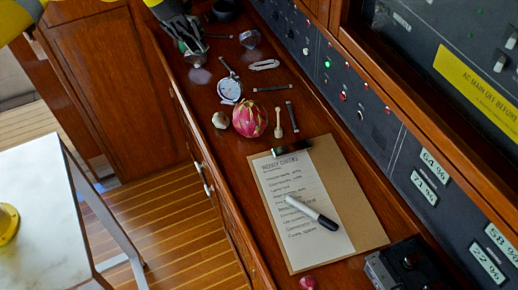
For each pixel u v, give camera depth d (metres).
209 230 1.946
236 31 1.418
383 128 0.921
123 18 1.486
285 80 1.259
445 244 0.859
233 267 1.830
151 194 2.087
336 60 1.012
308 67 1.187
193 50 1.122
